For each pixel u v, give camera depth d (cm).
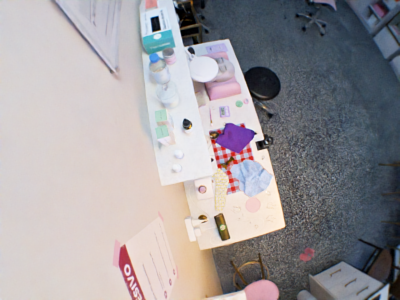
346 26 220.0
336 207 171.2
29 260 8.3
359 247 160.6
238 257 164.8
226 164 96.5
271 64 201.5
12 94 9.9
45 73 14.4
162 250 39.6
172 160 58.0
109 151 28.5
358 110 191.4
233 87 103.8
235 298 56.3
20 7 9.1
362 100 194.1
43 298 7.8
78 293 11.7
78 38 21.3
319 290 133.0
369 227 164.6
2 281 5.3
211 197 97.5
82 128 21.5
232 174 104.4
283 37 210.1
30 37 11.4
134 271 23.9
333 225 167.6
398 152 180.7
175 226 60.1
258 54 204.1
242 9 220.0
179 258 52.1
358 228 165.3
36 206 11.1
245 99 111.5
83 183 19.3
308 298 136.1
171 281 37.7
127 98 42.4
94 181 22.0
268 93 139.4
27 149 11.4
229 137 107.4
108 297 15.5
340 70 201.9
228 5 221.6
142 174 42.5
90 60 25.3
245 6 221.4
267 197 101.9
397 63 190.3
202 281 75.4
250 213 100.5
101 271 16.7
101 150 25.8
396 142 183.3
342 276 126.8
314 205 172.5
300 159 181.4
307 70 200.6
